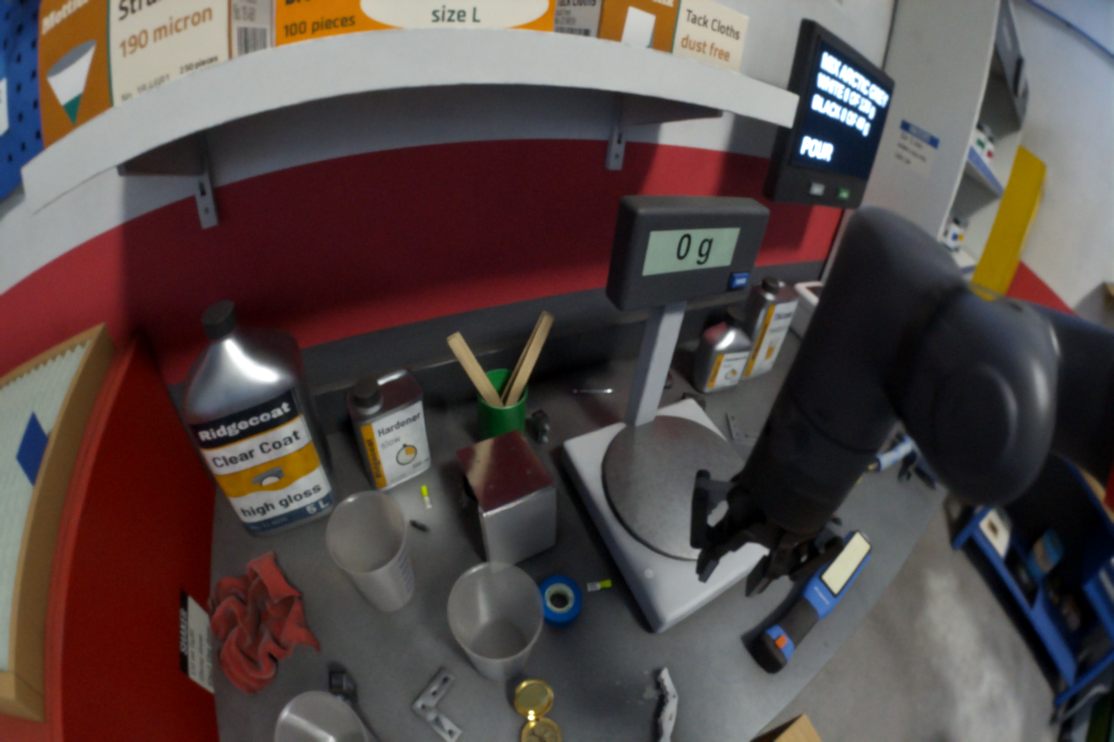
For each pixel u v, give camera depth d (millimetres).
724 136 705
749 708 411
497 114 514
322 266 507
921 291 141
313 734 318
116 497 261
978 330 114
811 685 1199
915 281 145
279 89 204
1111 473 80
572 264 715
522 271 676
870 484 696
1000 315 109
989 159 965
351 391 521
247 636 357
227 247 415
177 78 154
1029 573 1269
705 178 742
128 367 329
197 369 345
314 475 472
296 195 438
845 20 651
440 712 375
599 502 558
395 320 611
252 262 446
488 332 710
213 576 404
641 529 520
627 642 470
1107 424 90
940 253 147
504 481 496
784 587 537
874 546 593
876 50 739
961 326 122
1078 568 1050
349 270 531
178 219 355
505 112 518
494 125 521
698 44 385
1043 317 133
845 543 552
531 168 583
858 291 174
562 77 300
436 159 510
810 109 573
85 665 124
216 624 345
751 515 286
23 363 228
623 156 641
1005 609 1313
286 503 460
